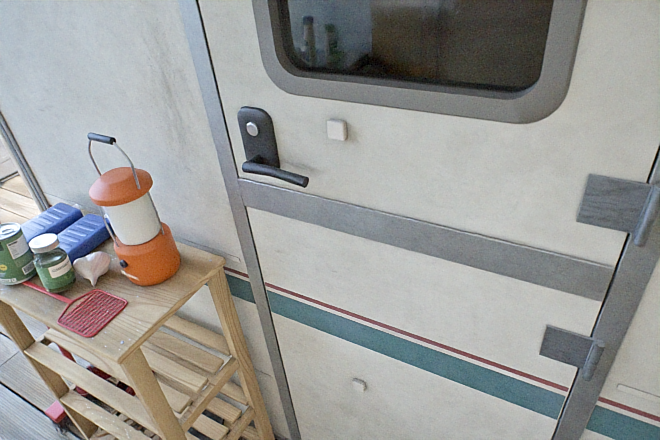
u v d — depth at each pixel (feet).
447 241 2.252
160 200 3.380
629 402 2.295
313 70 2.204
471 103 1.816
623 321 2.034
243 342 3.793
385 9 5.034
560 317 2.198
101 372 4.463
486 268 2.227
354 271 2.743
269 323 3.557
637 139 1.612
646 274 1.862
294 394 4.046
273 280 3.214
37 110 3.532
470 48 5.212
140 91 2.806
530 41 5.322
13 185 9.984
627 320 2.022
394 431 3.559
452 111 1.873
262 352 3.927
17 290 3.167
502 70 5.445
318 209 2.570
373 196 2.349
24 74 3.340
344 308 2.993
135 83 2.787
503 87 1.853
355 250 2.637
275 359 3.839
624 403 2.314
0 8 3.037
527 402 2.638
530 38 5.299
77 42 2.841
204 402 3.515
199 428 4.038
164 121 2.853
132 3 2.437
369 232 2.476
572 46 1.538
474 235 2.156
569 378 2.384
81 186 3.865
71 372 3.745
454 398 2.956
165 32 2.438
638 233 1.742
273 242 2.972
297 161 2.472
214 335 3.937
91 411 4.260
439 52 5.131
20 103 3.601
